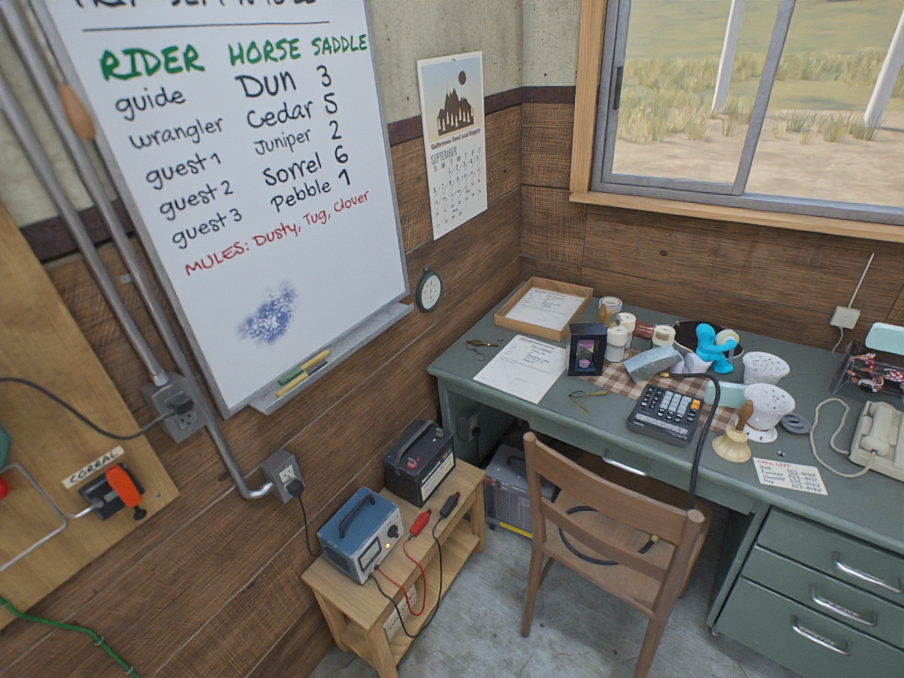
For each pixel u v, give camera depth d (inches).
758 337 58.95
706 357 51.90
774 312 58.27
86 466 28.98
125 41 25.31
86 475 29.12
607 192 63.44
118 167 26.40
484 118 56.64
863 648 42.90
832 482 40.58
